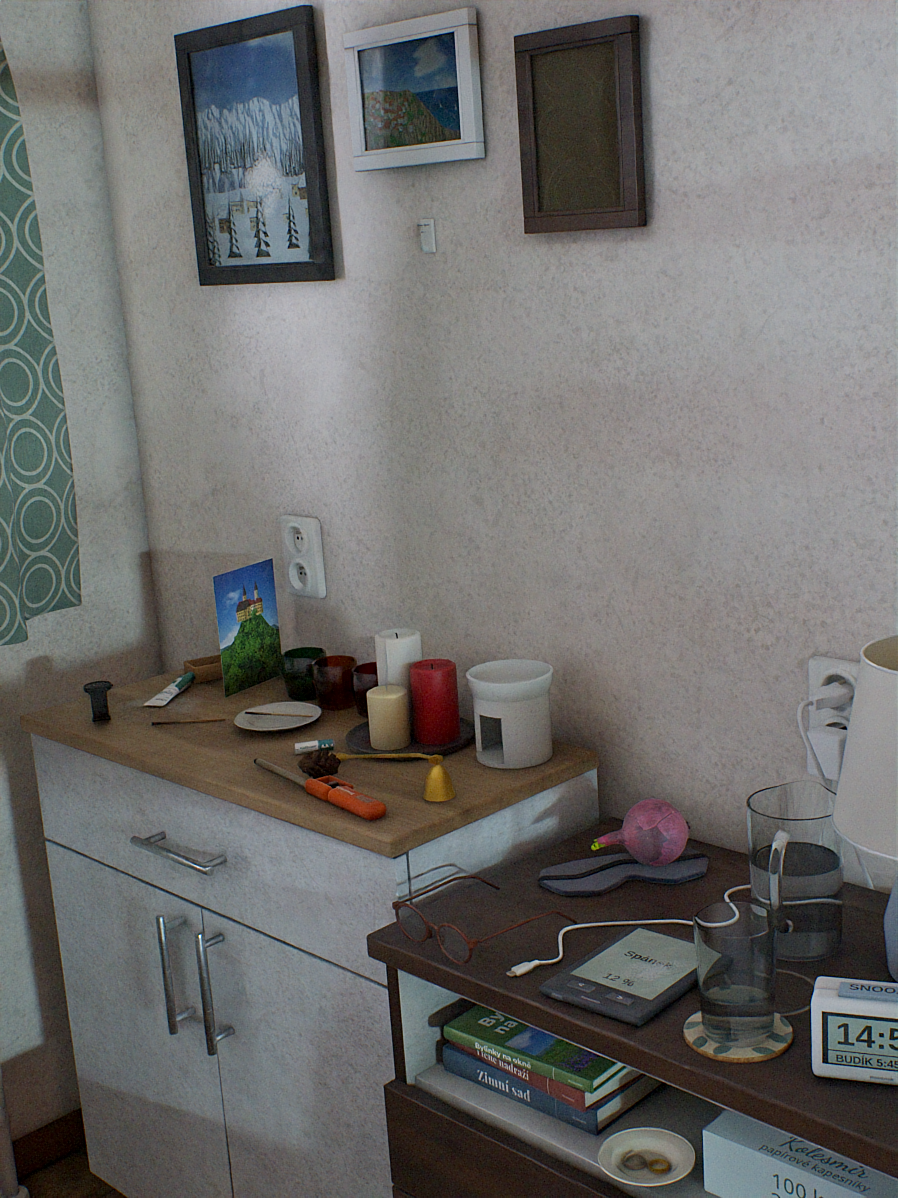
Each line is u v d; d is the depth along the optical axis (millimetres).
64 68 2295
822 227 1520
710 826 1784
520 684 1781
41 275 1959
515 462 1882
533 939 1554
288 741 1969
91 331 2379
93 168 2348
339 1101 1812
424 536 2027
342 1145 1828
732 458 1654
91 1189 2411
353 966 1735
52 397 1995
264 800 1773
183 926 1982
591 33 1643
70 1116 2510
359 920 1709
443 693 1886
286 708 2072
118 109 2308
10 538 1883
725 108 1570
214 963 1947
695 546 1714
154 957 2052
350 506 2121
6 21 2221
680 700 1776
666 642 1773
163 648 2535
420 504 2019
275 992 1861
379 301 1993
